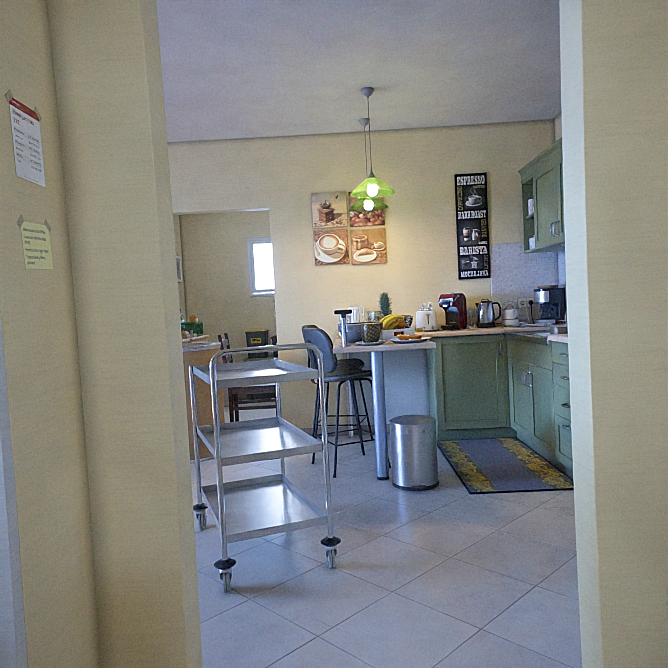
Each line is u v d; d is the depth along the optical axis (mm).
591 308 1301
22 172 1129
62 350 1244
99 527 1339
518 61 3750
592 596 1374
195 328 6505
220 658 1952
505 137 5029
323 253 5079
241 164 5062
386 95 4204
